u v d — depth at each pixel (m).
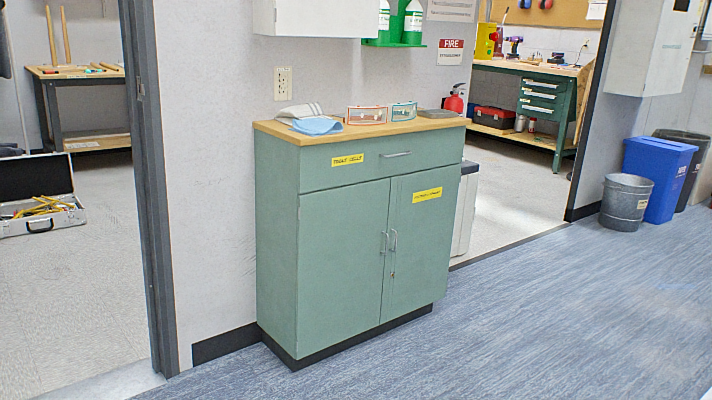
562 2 4.908
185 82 1.557
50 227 2.882
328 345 1.883
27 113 3.969
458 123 1.960
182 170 1.632
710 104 4.143
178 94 1.555
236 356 1.949
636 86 3.060
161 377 1.809
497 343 2.123
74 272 2.477
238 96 1.680
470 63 2.353
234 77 1.652
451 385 1.862
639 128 3.725
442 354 2.032
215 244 1.786
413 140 1.851
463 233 2.834
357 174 1.727
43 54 3.924
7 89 3.845
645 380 1.951
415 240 2.024
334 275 1.797
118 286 2.378
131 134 1.568
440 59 2.218
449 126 1.932
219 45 1.590
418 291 2.134
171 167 1.607
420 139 1.872
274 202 1.727
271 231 1.779
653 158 3.457
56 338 1.990
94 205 3.296
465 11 2.229
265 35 1.677
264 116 1.762
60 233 2.877
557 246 3.095
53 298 2.253
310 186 1.616
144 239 1.657
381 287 1.977
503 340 2.145
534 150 5.437
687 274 2.834
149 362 1.881
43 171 3.059
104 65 4.001
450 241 2.174
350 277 1.851
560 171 4.707
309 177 1.603
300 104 1.839
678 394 1.886
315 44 1.806
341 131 1.641
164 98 1.532
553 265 2.846
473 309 2.363
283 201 1.680
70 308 2.188
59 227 2.925
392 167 1.823
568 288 2.605
